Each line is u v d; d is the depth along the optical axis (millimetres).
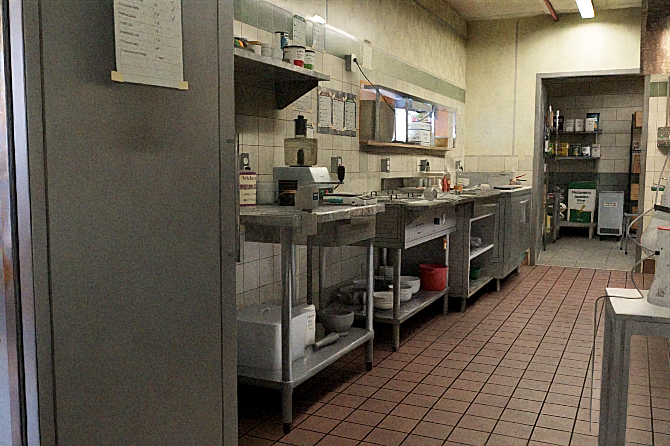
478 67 7143
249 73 3157
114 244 1418
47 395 1271
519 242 5978
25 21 1187
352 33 4345
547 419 2790
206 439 1765
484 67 7115
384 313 3903
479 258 5590
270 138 3439
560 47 6762
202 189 1697
